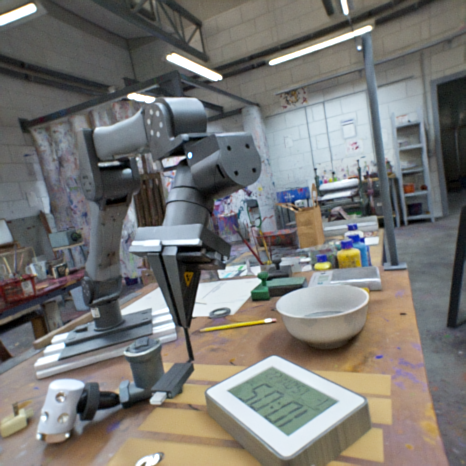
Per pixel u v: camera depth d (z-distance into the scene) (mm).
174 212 438
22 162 5212
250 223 7012
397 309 745
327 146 6578
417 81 5876
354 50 6126
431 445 402
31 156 5349
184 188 444
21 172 5178
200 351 722
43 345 915
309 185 6835
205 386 591
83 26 6661
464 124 9090
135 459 461
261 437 406
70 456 496
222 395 500
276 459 379
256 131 6410
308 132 6638
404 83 5946
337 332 594
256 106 6794
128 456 468
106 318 812
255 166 417
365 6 5963
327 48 6275
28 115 5400
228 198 7529
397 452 398
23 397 687
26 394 696
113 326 815
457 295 2310
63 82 6062
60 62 6064
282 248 2195
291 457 370
